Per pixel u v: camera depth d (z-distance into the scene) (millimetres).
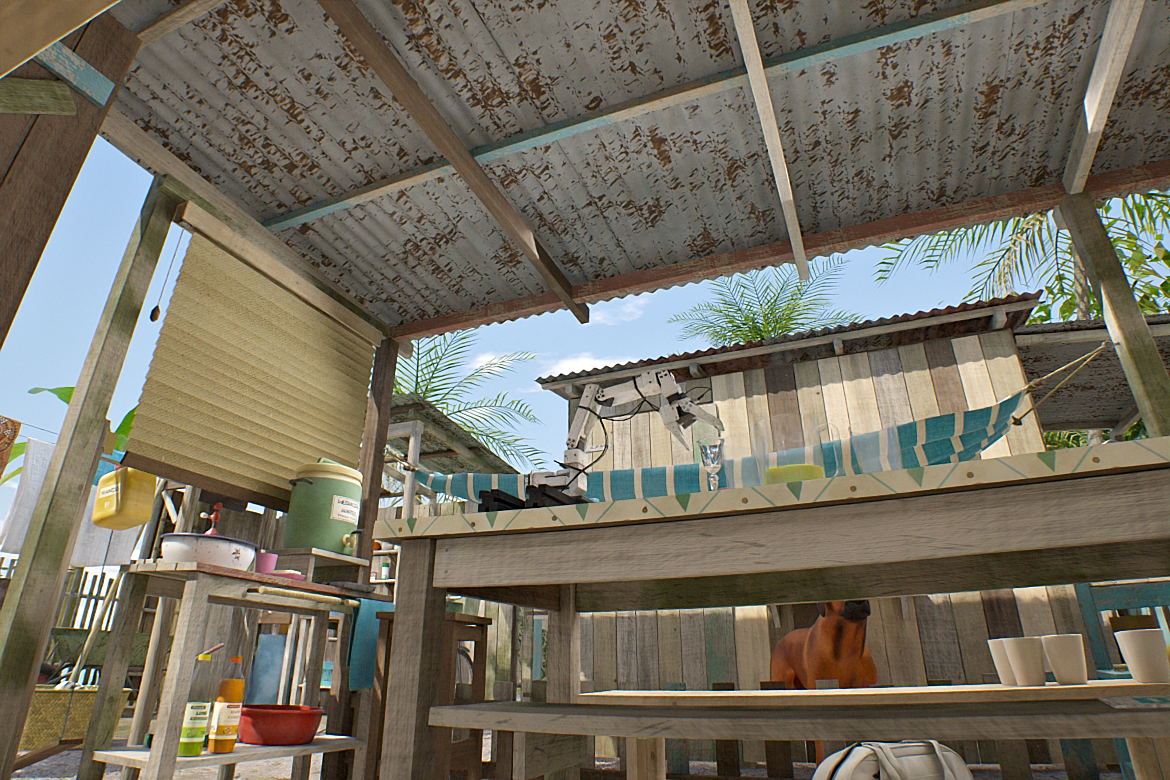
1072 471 809
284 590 2069
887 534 924
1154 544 1280
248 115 2405
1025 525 856
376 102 2355
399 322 3746
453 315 3509
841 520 958
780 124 2393
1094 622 1845
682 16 2032
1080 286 11254
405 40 2130
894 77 2181
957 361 3630
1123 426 4421
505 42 2130
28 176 1396
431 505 6760
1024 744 1878
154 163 2431
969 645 3051
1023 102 2252
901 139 2442
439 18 2052
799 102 2299
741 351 4092
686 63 2189
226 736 1886
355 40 1962
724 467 2364
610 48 2138
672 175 2669
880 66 2164
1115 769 2640
